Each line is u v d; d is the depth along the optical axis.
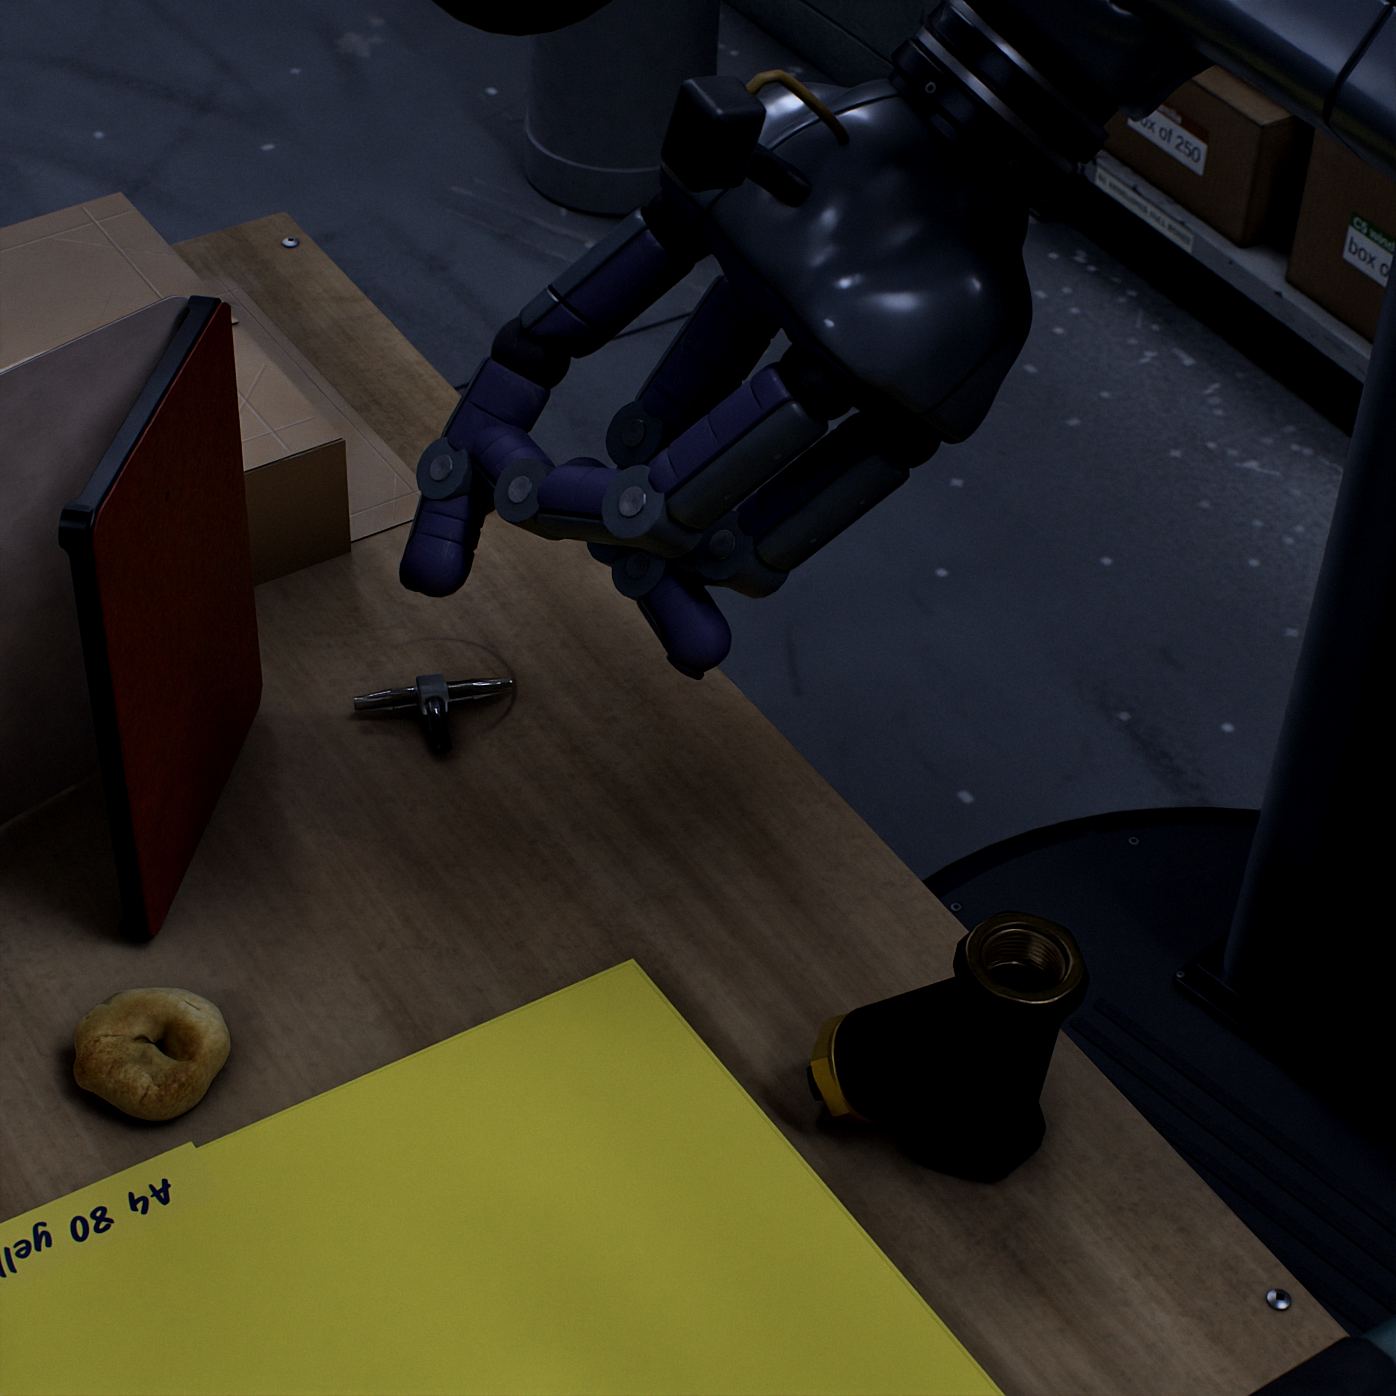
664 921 0.885
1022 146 0.686
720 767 0.942
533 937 0.877
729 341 0.762
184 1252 0.755
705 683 0.975
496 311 2.556
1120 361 2.540
